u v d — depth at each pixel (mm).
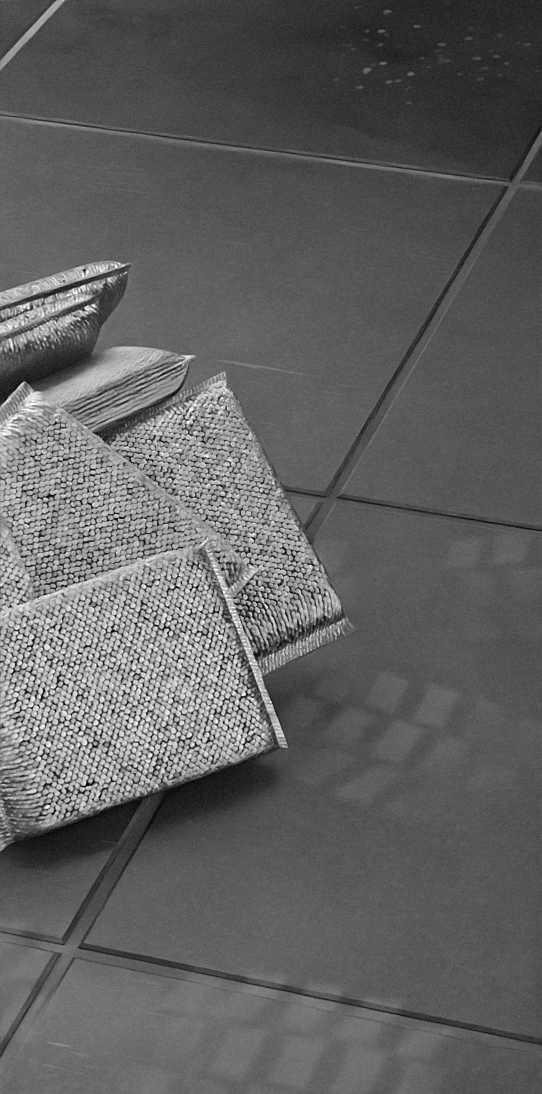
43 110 1671
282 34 1744
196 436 1247
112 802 1161
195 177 1604
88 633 1167
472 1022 1076
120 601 1174
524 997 1086
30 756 1152
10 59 1726
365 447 1388
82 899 1134
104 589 1173
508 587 1292
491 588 1292
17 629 1158
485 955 1104
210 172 1608
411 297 1495
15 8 1781
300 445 1387
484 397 1417
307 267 1522
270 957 1106
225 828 1166
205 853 1154
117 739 1164
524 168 1607
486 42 1730
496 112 1658
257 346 1460
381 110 1663
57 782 1153
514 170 1603
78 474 1218
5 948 1113
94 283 1335
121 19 1765
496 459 1374
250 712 1184
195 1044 1070
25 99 1683
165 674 1175
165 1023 1079
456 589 1292
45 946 1116
